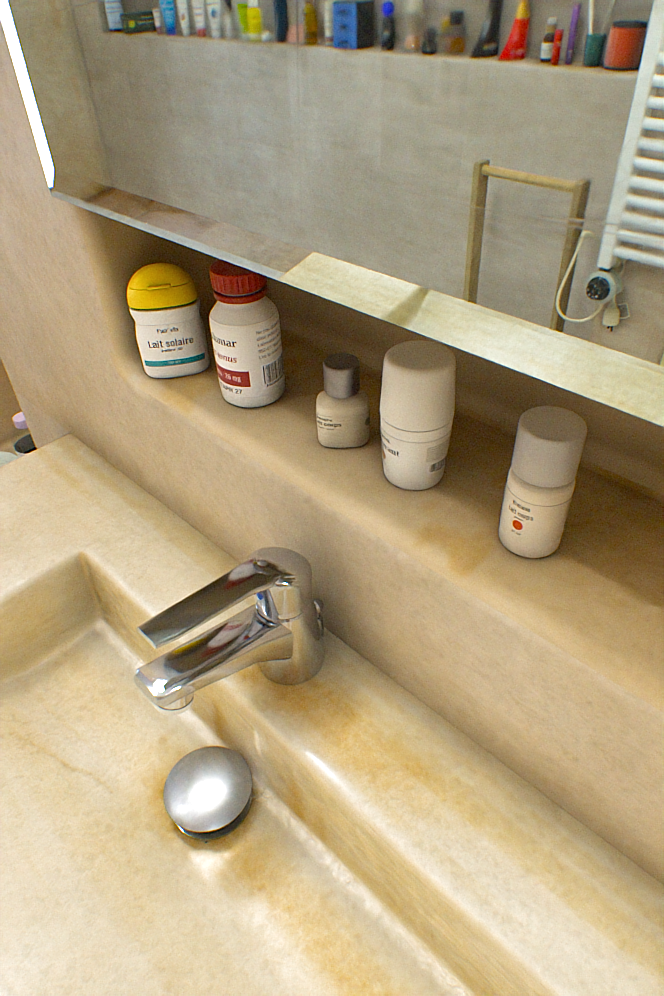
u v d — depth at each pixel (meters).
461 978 0.377
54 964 0.369
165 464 0.547
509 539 0.350
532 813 0.376
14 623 0.535
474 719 0.399
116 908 0.403
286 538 0.457
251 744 0.462
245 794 0.451
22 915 0.389
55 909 0.395
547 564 0.348
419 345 0.366
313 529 0.424
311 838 0.444
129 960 0.379
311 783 0.413
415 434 0.367
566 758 0.351
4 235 0.553
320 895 0.418
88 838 0.439
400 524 0.376
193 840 0.447
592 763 0.338
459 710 0.406
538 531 0.336
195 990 0.371
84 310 0.511
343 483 0.405
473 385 0.455
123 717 0.521
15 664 0.550
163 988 0.369
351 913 0.410
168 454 0.533
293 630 0.418
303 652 0.433
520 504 0.331
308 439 0.442
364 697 0.439
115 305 0.491
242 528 0.501
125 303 0.495
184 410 0.483
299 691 0.444
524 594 0.333
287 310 0.560
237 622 0.410
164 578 0.528
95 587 0.573
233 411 0.472
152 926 0.398
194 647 0.388
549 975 0.317
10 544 0.564
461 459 0.419
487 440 0.434
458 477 0.406
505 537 0.352
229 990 0.375
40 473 0.639
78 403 0.628
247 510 0.479
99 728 0.514
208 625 0.490
